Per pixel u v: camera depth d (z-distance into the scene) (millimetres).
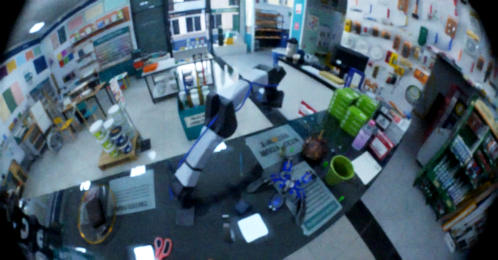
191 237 412
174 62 2621
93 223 310
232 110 399
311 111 1810
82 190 412
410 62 1175
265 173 632
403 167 1651
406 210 1085
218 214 490
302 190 499
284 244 405
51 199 268
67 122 1750
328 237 1125
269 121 2498
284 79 2149
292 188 528
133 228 387
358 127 733
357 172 601
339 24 3345
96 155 1735
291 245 400
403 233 861
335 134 823
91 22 2367
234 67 4539
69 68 2717
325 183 584
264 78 468
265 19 5913
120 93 1416
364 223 1153
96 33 2829
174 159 668
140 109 2775
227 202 529
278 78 515
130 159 1758
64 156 1528
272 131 831
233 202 530
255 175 624
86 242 243
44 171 1015
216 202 526
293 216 484
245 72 4191
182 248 375
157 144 2042
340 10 2977
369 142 770
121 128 1512
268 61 5171
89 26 2410
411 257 536
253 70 479
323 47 3773
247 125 2409
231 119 415
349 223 1198
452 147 628
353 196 519
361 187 547
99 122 1301
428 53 759
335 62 1530
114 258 259
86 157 1658
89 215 328
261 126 2398
